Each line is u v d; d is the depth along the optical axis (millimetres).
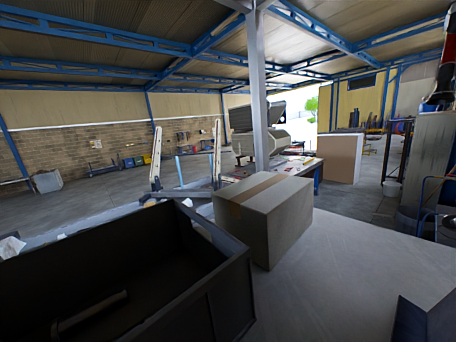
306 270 394
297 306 322
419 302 304
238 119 6785
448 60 2712
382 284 343
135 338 160
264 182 538
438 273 351
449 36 2789
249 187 513
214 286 223
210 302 217
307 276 379
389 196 3590
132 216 415
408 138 3450
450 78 2670
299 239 495
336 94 13542
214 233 323
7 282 299
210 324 229
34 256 316
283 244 432
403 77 10640
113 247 398
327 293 338
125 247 415
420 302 304
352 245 450
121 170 9904
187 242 476
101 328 320
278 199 415
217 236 317
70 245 347
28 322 324
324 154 4803
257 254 417
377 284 344
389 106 11443
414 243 437
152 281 408
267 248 384
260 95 678
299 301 330
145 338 167
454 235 1084
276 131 6715
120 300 349
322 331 281
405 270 365
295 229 471
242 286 262
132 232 420
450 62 2690
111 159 10049
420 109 7096
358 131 8187
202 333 221
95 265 380
